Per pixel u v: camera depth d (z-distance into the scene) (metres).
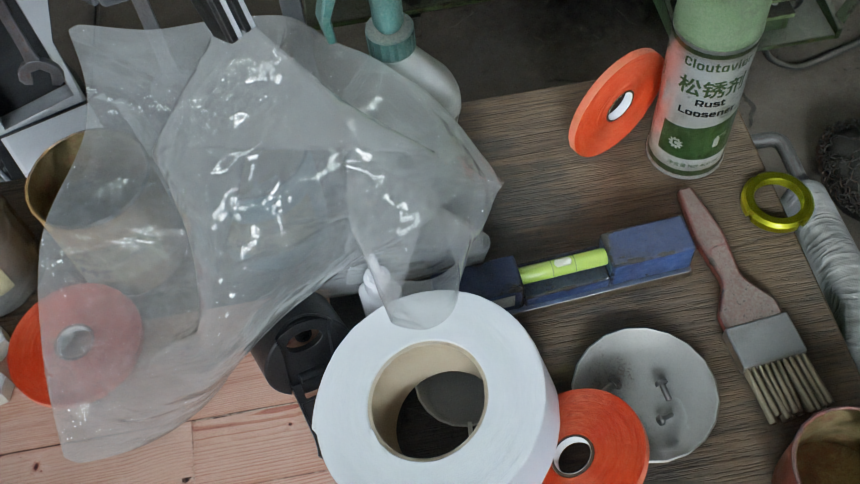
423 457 0.662
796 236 0.738
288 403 0.690
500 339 0.603
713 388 0.657
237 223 0.548
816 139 1.767
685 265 0.713
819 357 0.680
